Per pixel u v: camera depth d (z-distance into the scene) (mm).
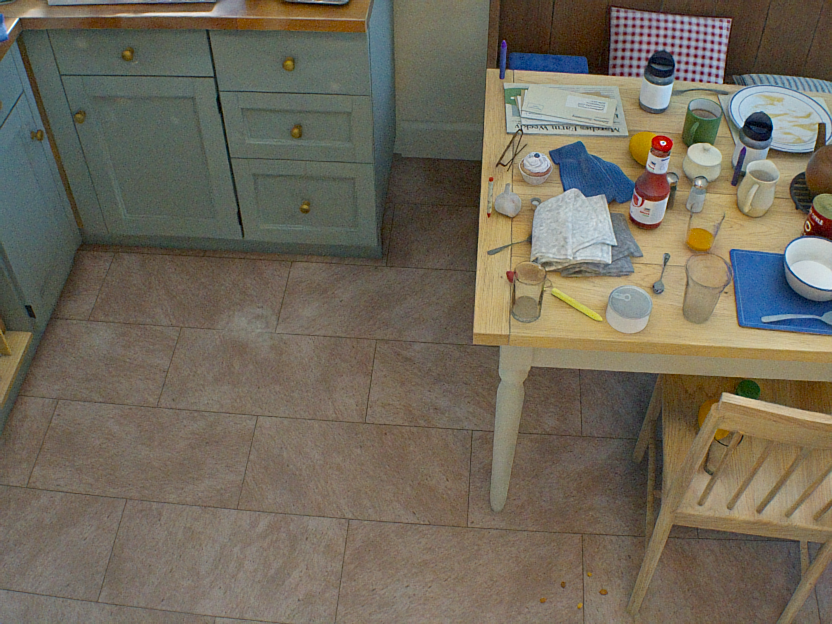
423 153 3320
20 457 2485
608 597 2228
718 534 2338
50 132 2649
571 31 2856
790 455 1964
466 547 2323
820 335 1793
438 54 3032
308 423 2574
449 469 2477
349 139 2582
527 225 1998
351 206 2766
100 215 2857
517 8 2812
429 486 2442
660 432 2552
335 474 2465
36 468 2462
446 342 2768
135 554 2298
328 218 2809
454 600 2227
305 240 2873
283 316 2834
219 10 2292
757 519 1862
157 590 2233
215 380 2671
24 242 2519
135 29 2349
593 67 2939
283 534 2344
